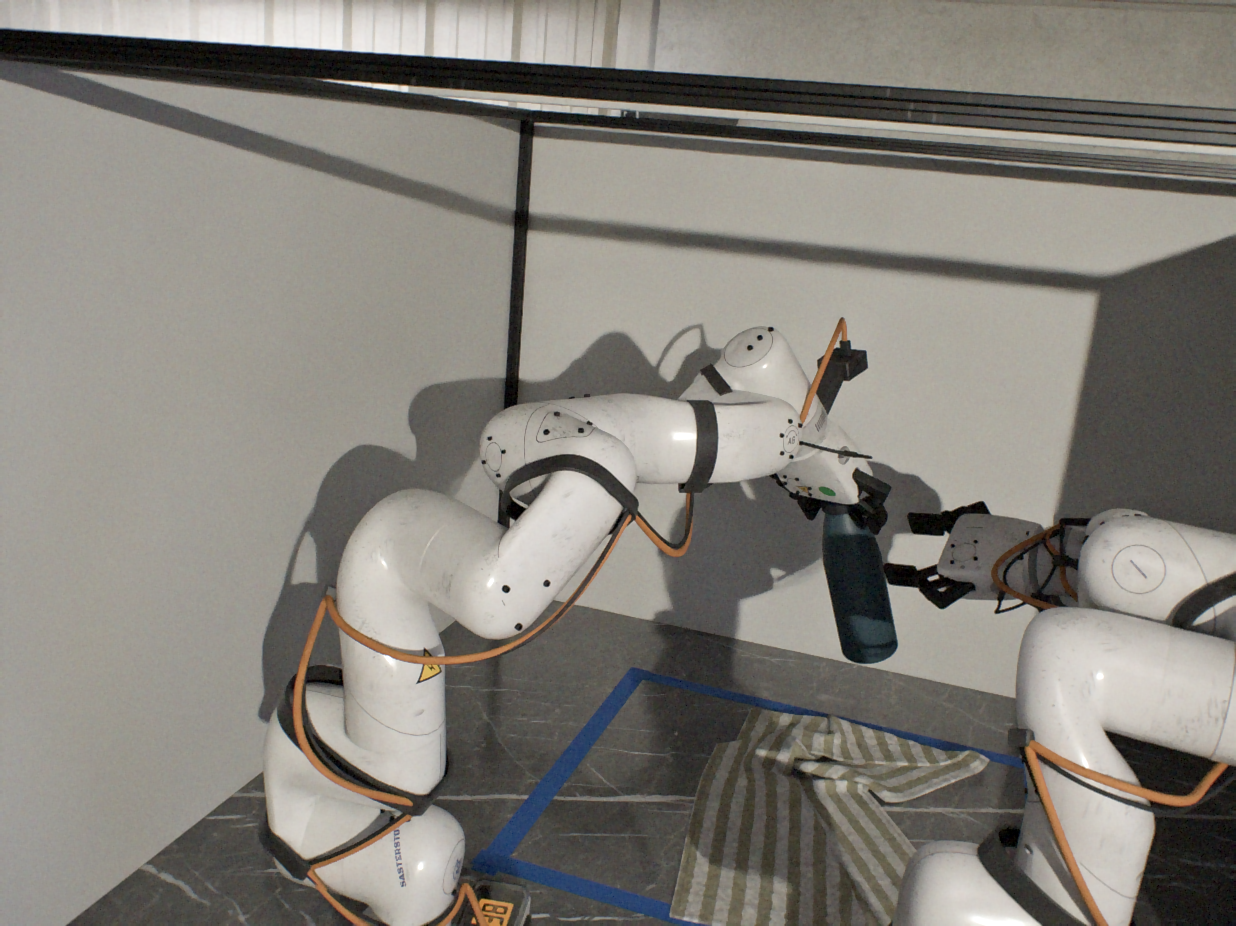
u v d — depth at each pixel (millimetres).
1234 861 1623
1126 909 802
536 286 2190
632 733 1832
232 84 1305
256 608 1556
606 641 2162
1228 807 1765
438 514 930
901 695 2045
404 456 1890
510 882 1442
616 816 1603
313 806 1028
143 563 1324
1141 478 1918
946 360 1977
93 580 1252
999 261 1912
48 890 1264
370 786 959
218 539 1451
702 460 1052
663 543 974
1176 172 1781
